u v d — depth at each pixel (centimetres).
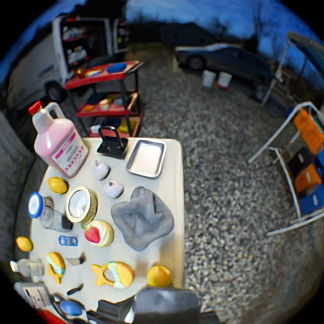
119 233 29.5
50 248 21.2
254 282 62.2
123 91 82.3
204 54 298.4
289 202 111.3
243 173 131.7
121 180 38.4
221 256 83.5
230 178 128.1
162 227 28.0
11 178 63.9
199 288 66.6
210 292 63.4
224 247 89.3
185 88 246.6
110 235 26.6
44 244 21.1
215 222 102.8
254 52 818.8
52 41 67.5
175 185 39.1
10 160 62.0
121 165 41.4
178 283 22.7
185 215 103.8
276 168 142.0
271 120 225.6
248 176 130.9
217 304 54.3
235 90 290.8
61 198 32.0
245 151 152.4
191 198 113.7
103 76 68.9
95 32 153.1
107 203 33.8
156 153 43.8
